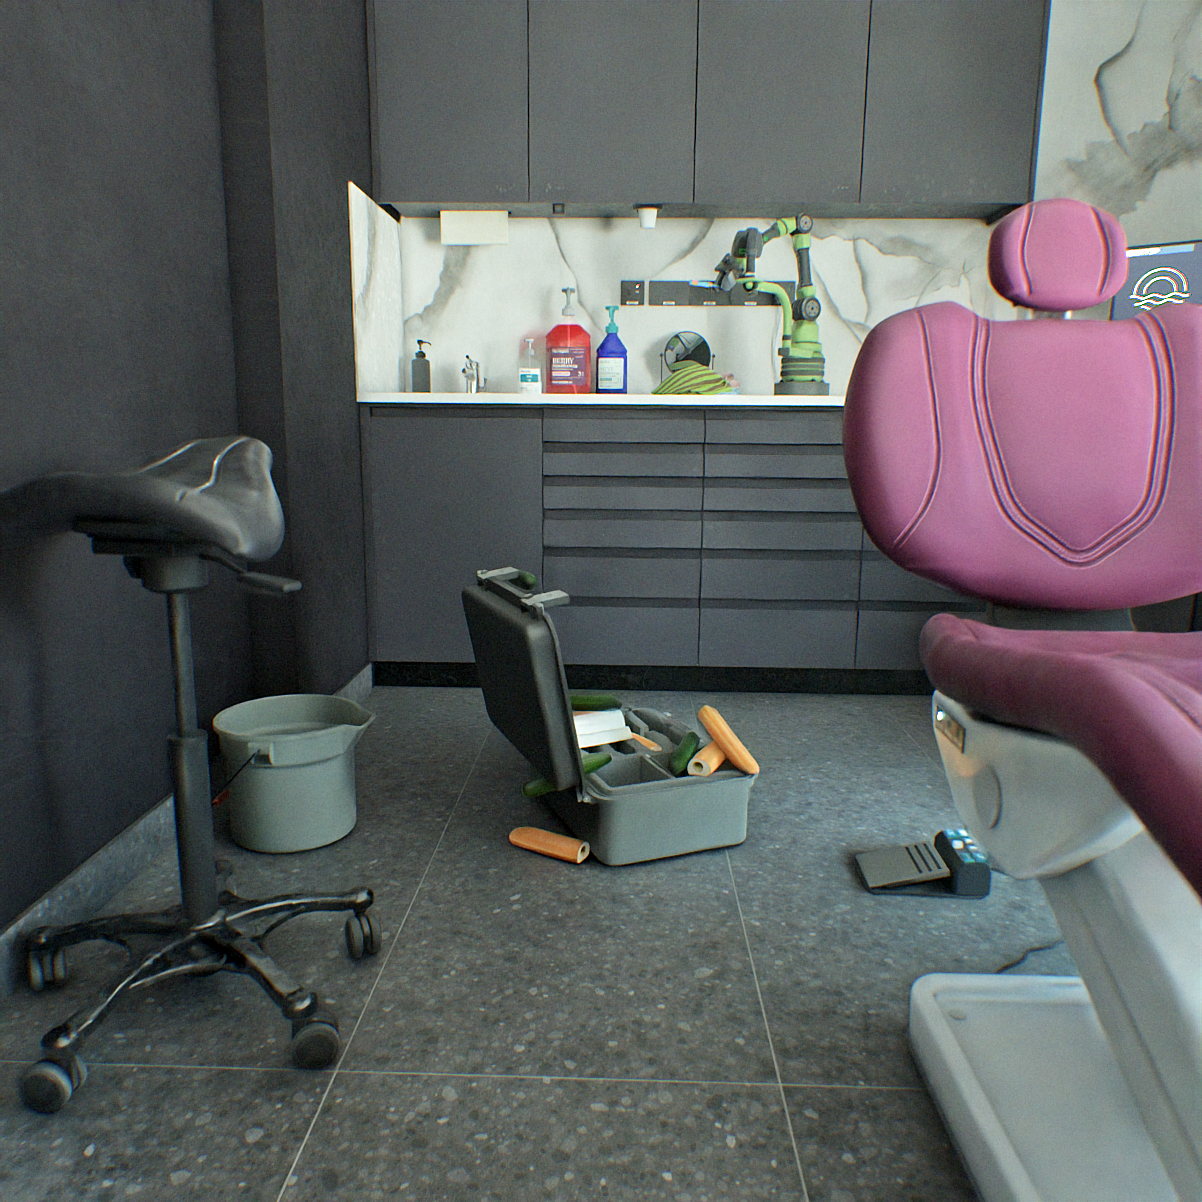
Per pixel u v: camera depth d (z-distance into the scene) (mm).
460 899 1731
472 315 3402
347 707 2077
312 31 2427
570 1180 1091
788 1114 1198
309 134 2416
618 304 3379
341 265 2700
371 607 3011
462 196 2997
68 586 1591
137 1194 1066
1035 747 1001
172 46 1924
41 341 1508
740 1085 1250
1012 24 2853
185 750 1337
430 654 3032
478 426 2892
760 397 2829
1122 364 1402
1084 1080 1142
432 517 2949
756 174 2956
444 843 1961
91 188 1642
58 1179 1086
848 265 3328
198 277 2055
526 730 1884
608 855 1850
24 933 1469
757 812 2131
